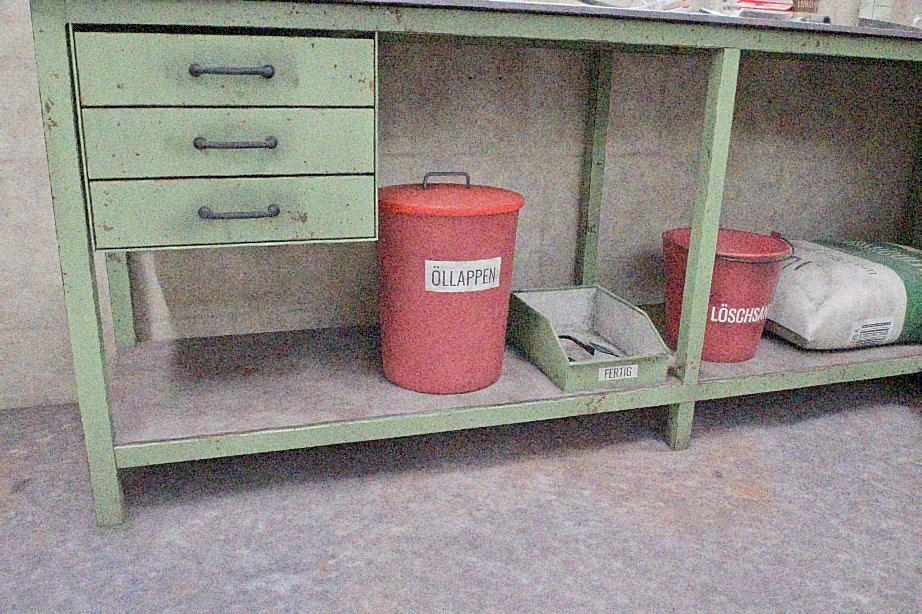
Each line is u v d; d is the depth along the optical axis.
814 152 2.238
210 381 1.551
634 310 1.719
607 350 1.768
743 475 1.566
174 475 1.505
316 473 1.532
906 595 1.200
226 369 1.614
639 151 2.061
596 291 1.886
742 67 2.079
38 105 1.596
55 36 1.072
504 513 1.413
